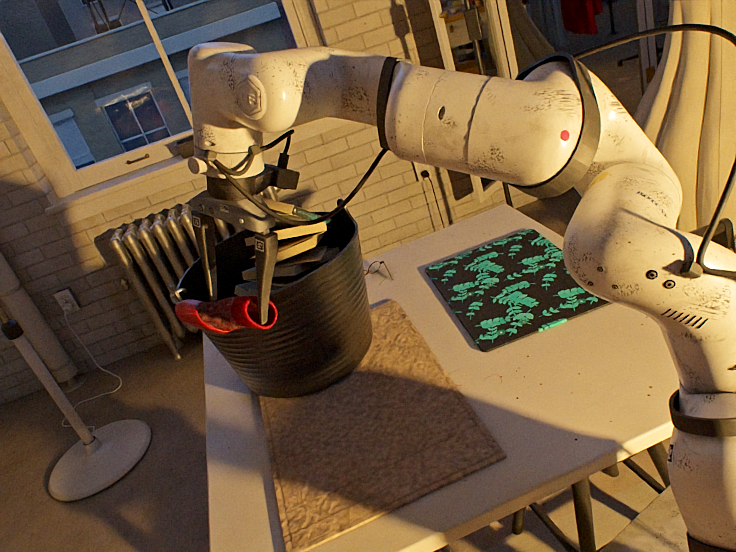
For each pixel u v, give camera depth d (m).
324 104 0.612
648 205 0.483
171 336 2.787
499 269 1.215
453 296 1.177
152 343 3.023
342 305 0.984
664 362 0.861
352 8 2.621
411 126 0.507
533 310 1.058
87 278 2.819
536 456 0.782
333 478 0.848
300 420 0.982
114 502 2.084
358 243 1.024
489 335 1.032
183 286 1.057
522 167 0.479
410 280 1.293
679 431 0.496
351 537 0.757
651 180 0.517
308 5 2.687
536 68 0.546
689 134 1.916
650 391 0.821
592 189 0.531
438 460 0.820
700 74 1.883
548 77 0.499
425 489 0.783
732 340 0.473
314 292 0.931
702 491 0.470
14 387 2.947
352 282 0.997
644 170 0.529
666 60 1.971
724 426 0.454
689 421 0.473
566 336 0.976
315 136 2.803
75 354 2.953
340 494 0.818
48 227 2.690
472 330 1.059
